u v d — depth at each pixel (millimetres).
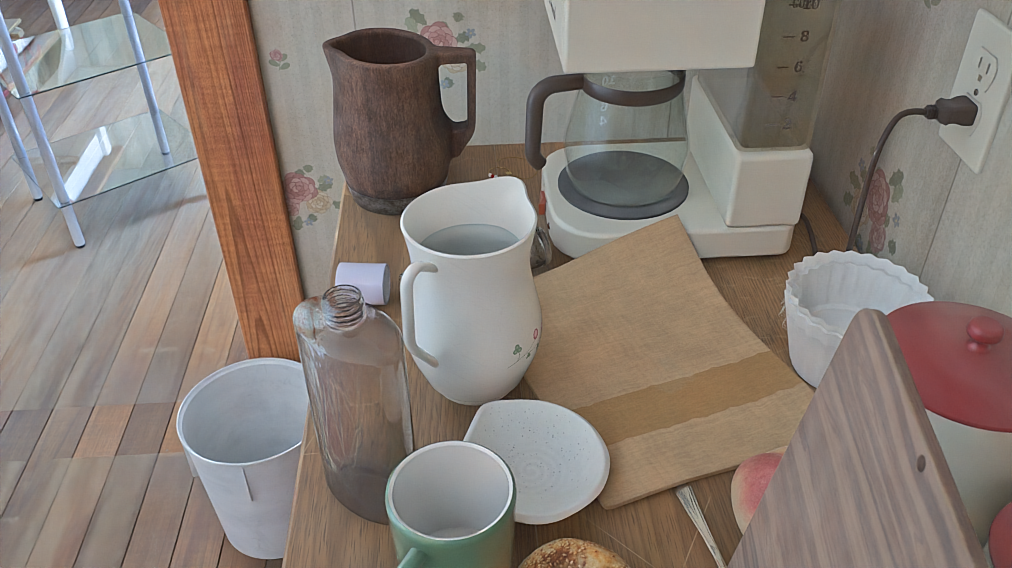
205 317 2036
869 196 919
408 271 621
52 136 2752
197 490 1634
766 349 788
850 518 392
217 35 1193
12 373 1892
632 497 656
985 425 513
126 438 1739
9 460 1697
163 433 1749
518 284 674
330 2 1196
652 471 675
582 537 637
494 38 1242
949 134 754
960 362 543
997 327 537
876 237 907
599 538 636
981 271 725
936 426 531
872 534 369
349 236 947
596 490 630
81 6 3662
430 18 1219
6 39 1923
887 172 878
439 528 632
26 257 2233
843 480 405
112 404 1814
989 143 702
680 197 915
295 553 628
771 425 716
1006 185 687
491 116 1315
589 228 878
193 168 2583
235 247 1404
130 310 2059
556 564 580
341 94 912
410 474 584
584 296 847
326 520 651
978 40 706
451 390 717
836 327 693
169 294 2106
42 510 1601
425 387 761
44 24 3505
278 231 1391
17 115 2870
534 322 705
